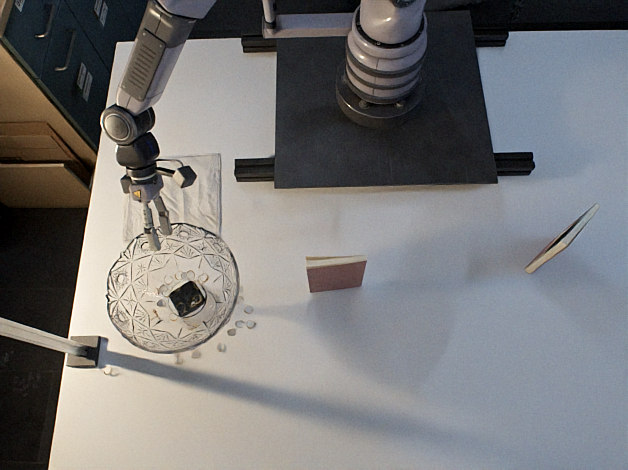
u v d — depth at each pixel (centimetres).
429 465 91.3
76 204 203.4
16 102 157.5
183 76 123.9
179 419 94.9
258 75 123.6
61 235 202.6
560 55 124.3
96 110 184.9
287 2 245.2
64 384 97.6
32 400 179.4
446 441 92.7
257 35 123.6
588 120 117.3
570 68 122.8
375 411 94.9
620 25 127.8
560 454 91.5
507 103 119.3
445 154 109.3
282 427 94.1
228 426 94.4
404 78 99.8
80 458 92.7
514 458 91.4
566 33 126.7
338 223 108.9
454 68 117.5
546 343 98.8
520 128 116.8
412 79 101.5
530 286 103.1
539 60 123.8
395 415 94.5
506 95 120.2
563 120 117.4
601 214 108.6
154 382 97.5
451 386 96.2
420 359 98.2
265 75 123.5
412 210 109.7
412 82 103.5
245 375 97.7
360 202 110.6
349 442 93.0
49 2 152.8
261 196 111.6
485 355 98.2
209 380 97.5
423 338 99.7
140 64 64.9
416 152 109.6
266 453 92.5
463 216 109.0
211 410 95.4
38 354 185.4
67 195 195.3
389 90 102.3
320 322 101.2
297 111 114.0
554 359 97.7
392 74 96.9
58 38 158.3
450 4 201.8
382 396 95.8
